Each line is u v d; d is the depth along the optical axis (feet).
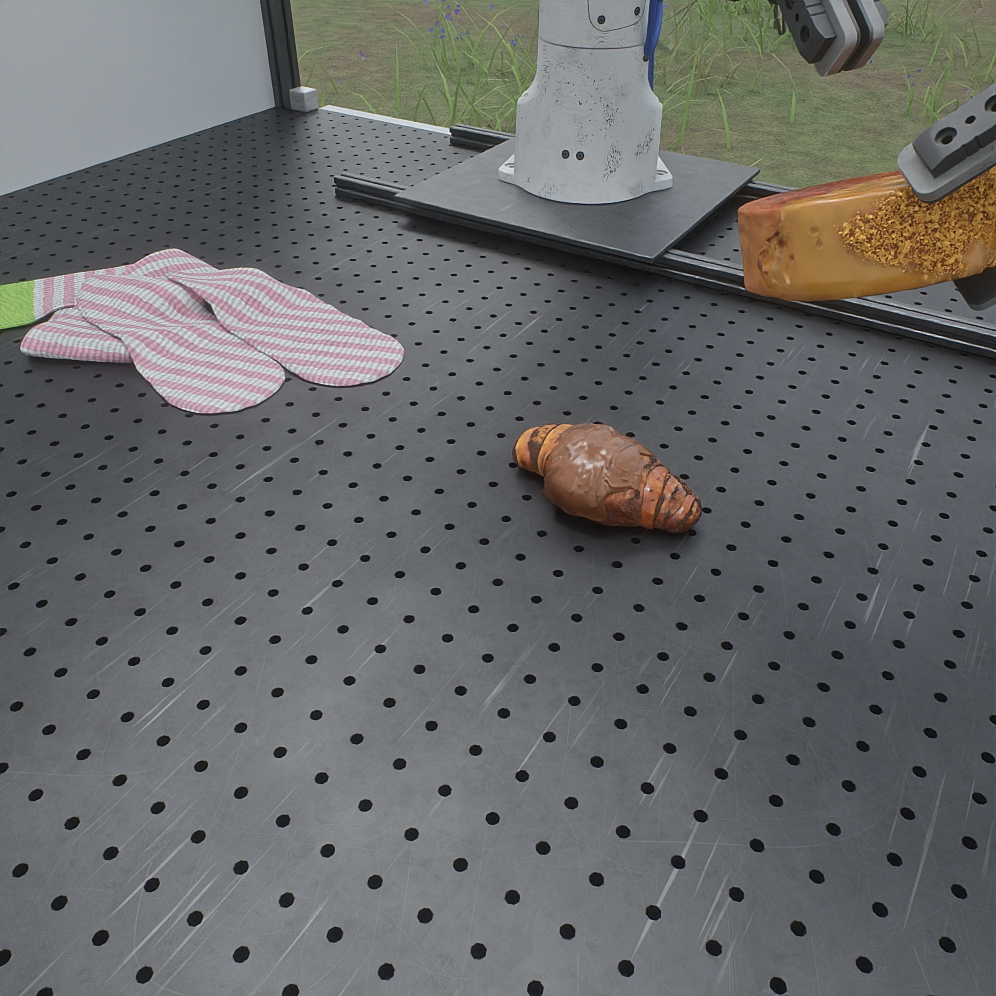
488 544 1.684
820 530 1.720
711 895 1.143
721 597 1.573
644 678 1.426
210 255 2.756
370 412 2.048
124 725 1.350
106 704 1.381
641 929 1.108
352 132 3.795
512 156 3.176
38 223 2.960
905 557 1.659
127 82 3.433
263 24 3.884
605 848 1.194
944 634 1.505
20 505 1.772
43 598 1.565
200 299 2.393
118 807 1.240
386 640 1.489
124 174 3.355
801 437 1.973
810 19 1.091
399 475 1.856
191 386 2.113
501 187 3.006
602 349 2.289
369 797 1.254
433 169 3.414
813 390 2.132
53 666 1.442
